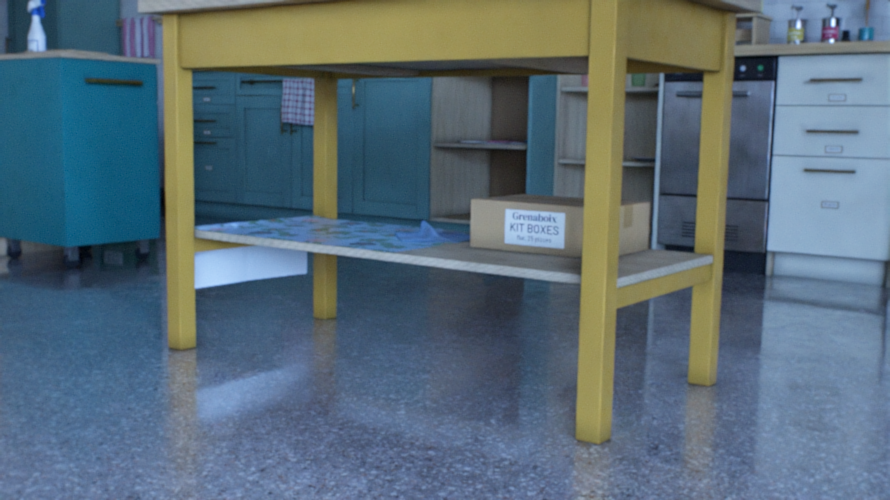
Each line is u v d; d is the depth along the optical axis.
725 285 3.700
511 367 2.374
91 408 1.973
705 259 2.153
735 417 1.993
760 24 4.125
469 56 1.905
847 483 1.629
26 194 3.889
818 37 4.293
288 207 5.523
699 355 2.232
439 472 1.645
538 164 4.629
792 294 3.522
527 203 2.147
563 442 1.814
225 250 2.659
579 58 2.290
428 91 4.876
